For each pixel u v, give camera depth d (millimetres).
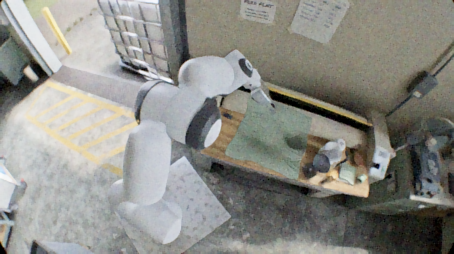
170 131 368
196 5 926
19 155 1529
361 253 1384
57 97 2046
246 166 897
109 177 1632
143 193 358
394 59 764
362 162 926
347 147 992
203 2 899
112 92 2154
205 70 387
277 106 1043
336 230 1532
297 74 1158
